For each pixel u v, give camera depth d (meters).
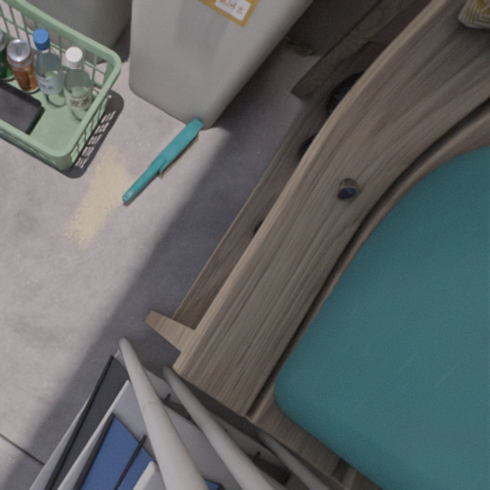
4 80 0.820
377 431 0.233
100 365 0.763
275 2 0.447
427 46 0.382
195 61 0.599
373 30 0.663
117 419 0.447
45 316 0.773
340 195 0.362
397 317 0.270
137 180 0.728
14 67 0.715
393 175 0.371
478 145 0.373
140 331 0.770
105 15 0.681
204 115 0.736
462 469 0.206
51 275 0.781
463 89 0.378
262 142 0.810
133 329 0.770
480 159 0.342
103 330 0.770
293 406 0.310
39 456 0.745
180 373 0.353
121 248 0.787
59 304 0.775
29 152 0.808
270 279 0.361
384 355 0.257
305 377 0.309
